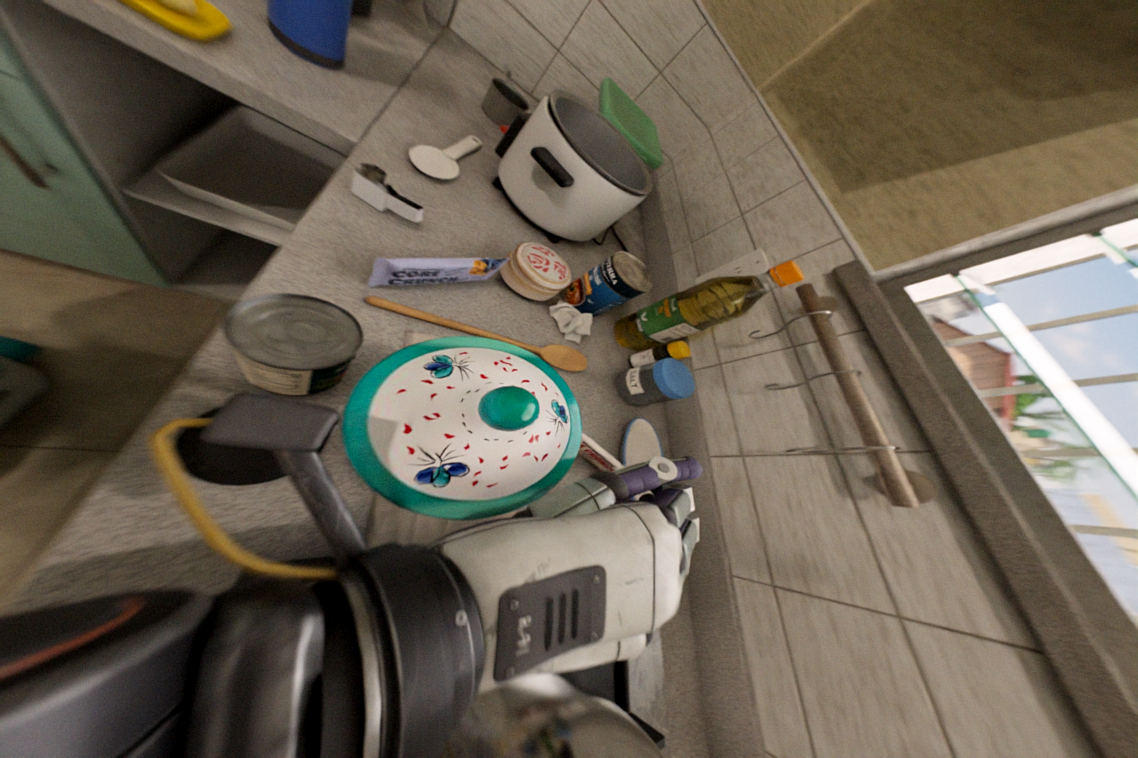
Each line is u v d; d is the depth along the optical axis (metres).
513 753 0.125
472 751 0.126
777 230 0.550
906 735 0.276
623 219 0.790
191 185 0.603
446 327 0.370
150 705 0.053
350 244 0.339
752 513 0.425
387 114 0.445
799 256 0.504
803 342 0.454
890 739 0.282
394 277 0.323
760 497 0.425
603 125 0.524
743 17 0.608
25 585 0.164
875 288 0.396
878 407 0.367
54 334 0.736
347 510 0.096
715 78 0.699
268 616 0.068
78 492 0.675
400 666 0.070
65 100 0.412
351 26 0.471
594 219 0.515
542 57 0.676
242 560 0.078
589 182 0.444
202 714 0.059
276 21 0.366
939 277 0.391
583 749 0.131
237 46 0.349
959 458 0.297
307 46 0.384
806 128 0.582
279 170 0.715
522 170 0.467
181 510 0.203
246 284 0.900
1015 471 0.300
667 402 0.578
